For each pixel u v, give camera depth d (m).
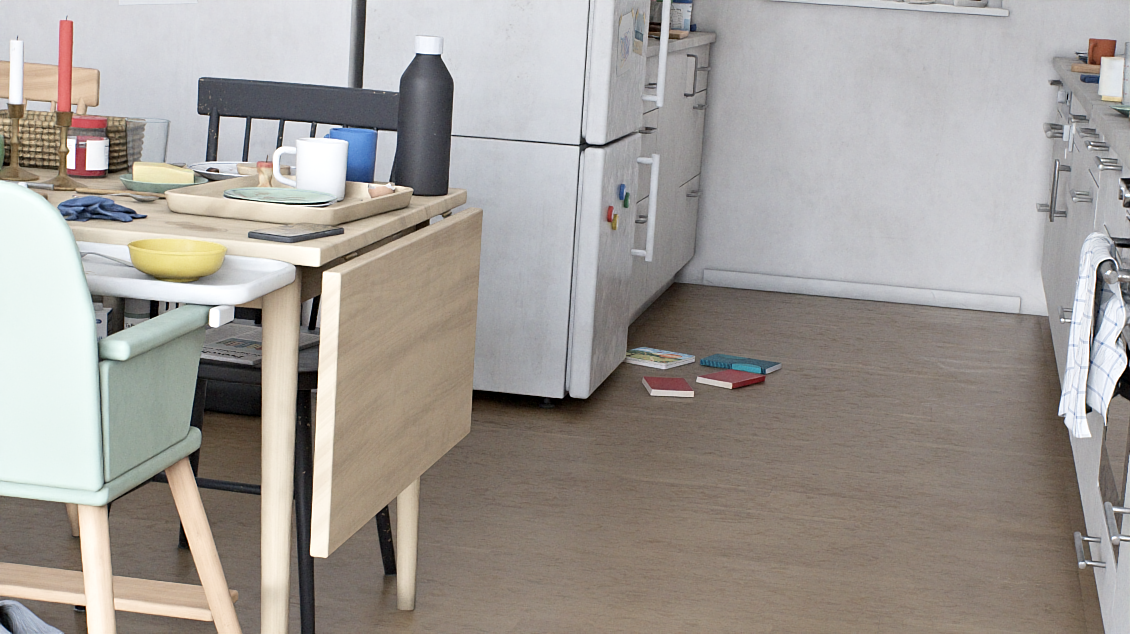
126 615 3.676
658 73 5.884
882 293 7.700
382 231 3.220
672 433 5.351
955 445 5.423
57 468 2.405
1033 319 7.518
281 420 3.011
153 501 4.412
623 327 5.966
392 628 3.698
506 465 4.911
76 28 5.545
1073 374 3.518
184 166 3.802
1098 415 4.025
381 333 3.153
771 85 7.677
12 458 2.412
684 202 7.403
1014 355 6.774
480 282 5.498
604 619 3.823
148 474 2.546
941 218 7.635
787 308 7.412
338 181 3.378
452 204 3.642
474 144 5.447
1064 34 7.463
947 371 6.427
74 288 2.341
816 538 4.456
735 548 4.340
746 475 4.963
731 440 5.315
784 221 7.740
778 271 7.771
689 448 5.199
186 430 2.656
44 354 2.370
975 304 7.644
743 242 7.779
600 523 4.464
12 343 2.374
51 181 3.370
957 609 4.021
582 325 5.465
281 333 2.991
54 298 2.349
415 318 3.343
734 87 7.702
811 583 4.129
